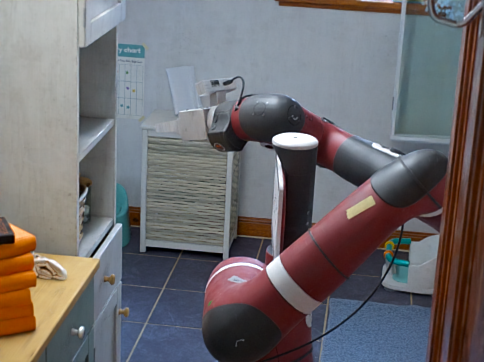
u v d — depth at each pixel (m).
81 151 2.653
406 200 1.739
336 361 3.968
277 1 4.833
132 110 5.069
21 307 2.217
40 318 2.302
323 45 4.866
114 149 2.978
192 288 4.569
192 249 4.888
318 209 5.103
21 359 2.125
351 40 4.844
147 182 4.821
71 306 2.398
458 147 1.324
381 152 2.025
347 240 1.760
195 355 4.000
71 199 2.623
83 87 2.935
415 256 4.846
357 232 1.756
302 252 1.785
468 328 0.970
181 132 2.216
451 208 1.349
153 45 4.965
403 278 4.689
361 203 1.766
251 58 4.925
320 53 4.879
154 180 4.817
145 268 4.747
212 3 4.872
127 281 4.605
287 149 1.924
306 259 1.778
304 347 2.054
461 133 1.317
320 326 4.282
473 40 1.280
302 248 1.789
